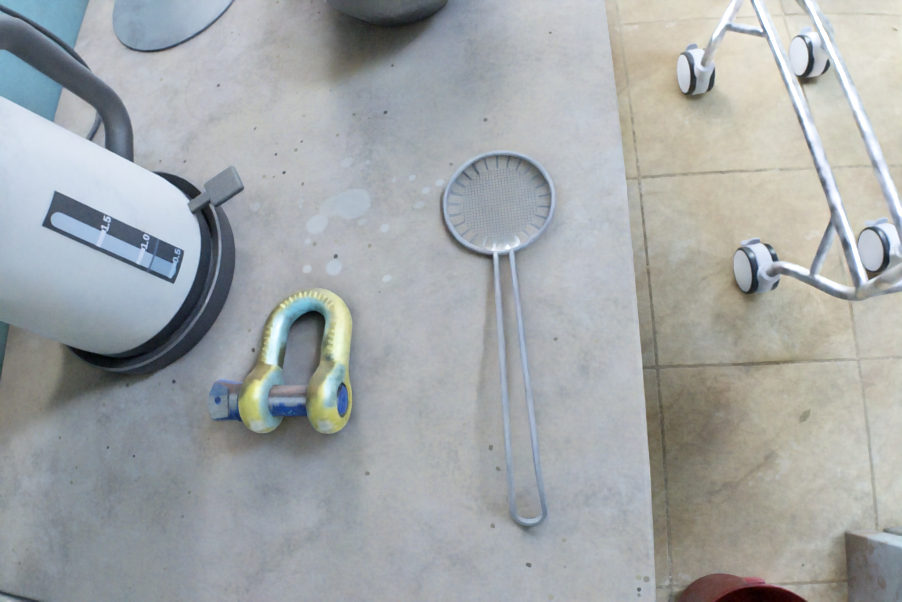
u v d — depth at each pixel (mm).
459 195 418
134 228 351
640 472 348
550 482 358
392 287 412
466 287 401
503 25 450
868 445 1047
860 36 1253
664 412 1145
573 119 417
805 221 1178
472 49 450
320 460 391
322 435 395
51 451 438
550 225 400
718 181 1239
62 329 350
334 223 435
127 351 408
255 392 364
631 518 343
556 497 355
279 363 392
